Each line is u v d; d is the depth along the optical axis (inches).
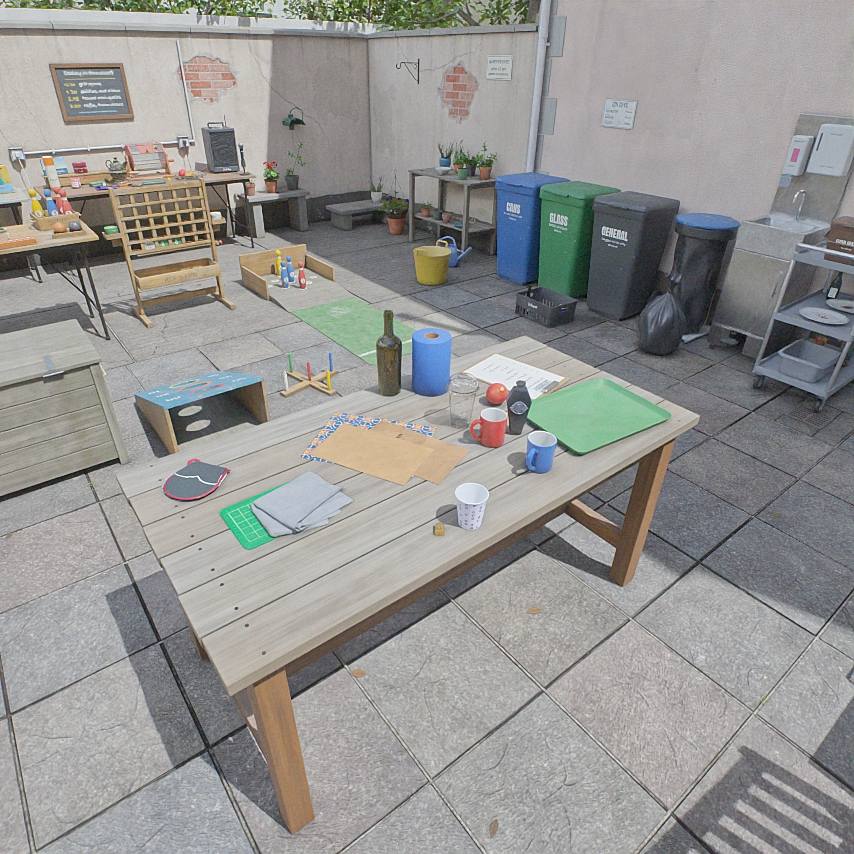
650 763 65.16
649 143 173.47
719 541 96.37
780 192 148.52
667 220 167.07
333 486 59.47
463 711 70.39
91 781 62.50
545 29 185.21
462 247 228.31
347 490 59.25
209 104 233.77
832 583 88.57
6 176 195.85
